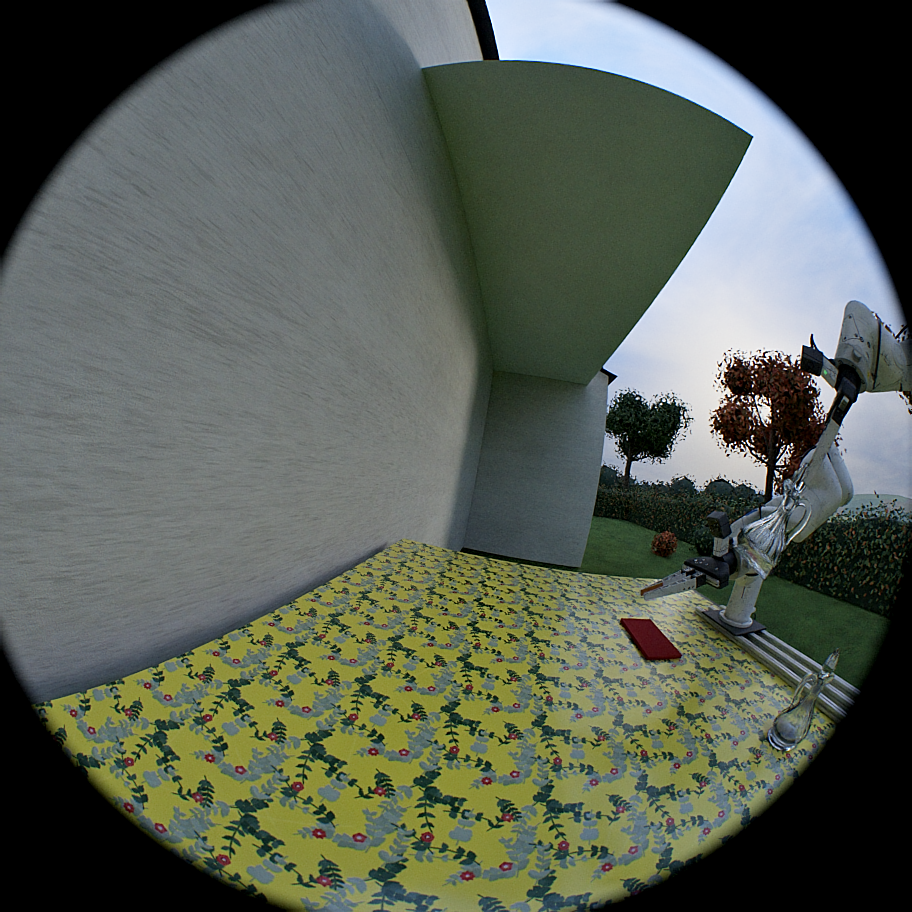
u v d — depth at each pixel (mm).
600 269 1519
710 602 584
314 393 563
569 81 287
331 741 181
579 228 1218
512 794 129
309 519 609
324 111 236
